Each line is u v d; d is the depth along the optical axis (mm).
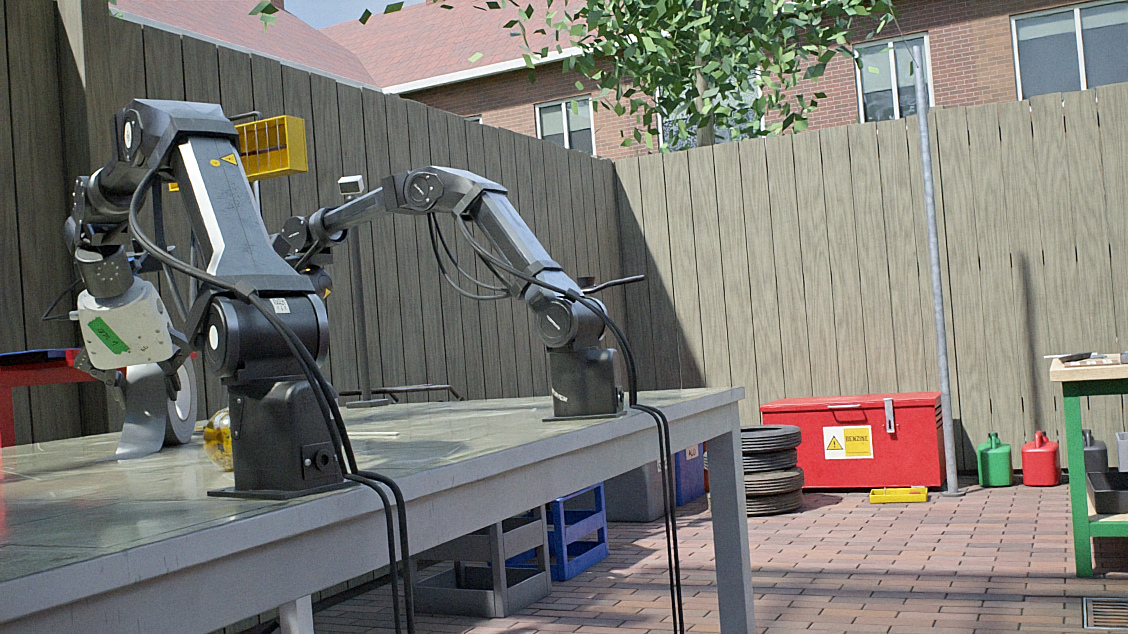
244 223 861
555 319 1303
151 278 2875
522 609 3219
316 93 3577
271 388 790
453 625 3091
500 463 996
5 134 2497
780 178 5463
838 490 4992
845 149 5312
